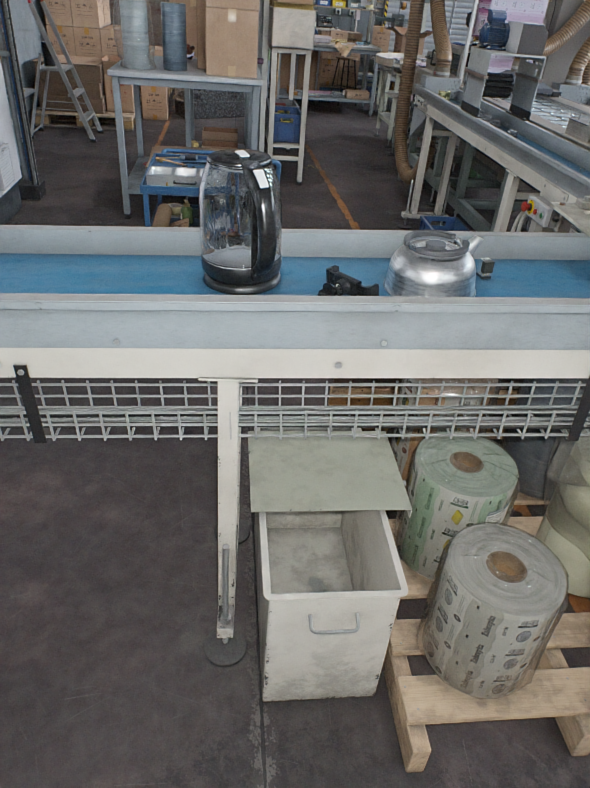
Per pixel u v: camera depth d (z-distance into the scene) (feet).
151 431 7.380
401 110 15.167
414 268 3.664
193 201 15.044
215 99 23.812
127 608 5.308
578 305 3.419
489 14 10.346
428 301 3.392
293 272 4.092
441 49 13.321
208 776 4.239
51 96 20.434
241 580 5.644
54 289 3.761
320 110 27.541
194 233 4.228
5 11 12.169
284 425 3.946
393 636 4.844
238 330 3.508
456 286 3.663
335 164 19.278
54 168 16.579
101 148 18.799
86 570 5.611
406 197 16.727
